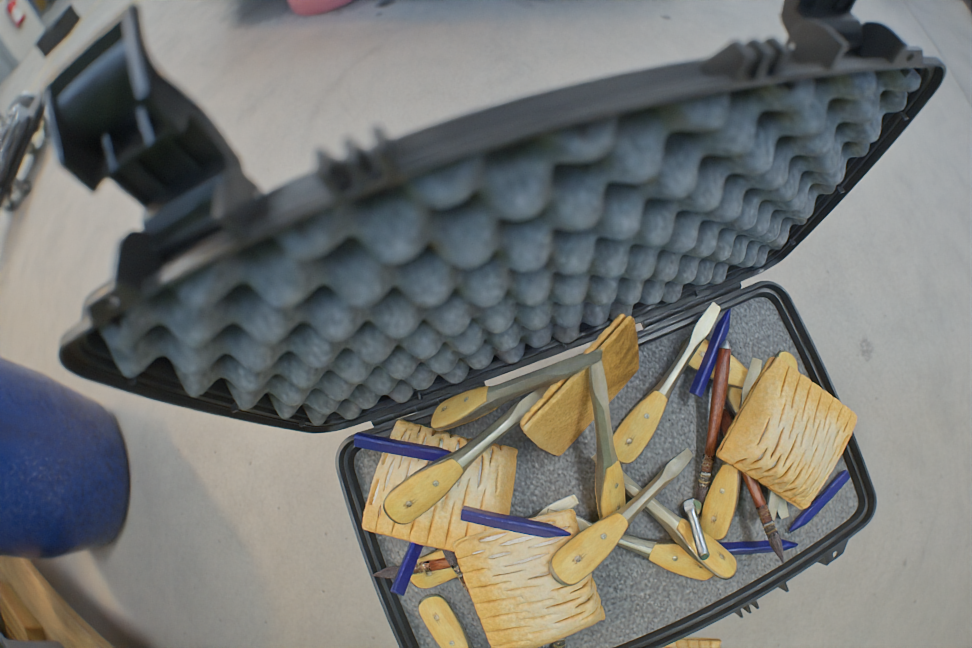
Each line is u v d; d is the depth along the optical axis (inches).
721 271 15.63
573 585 11.68
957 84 31.55
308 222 5.31
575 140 5.68
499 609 11.49
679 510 14.25
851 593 16.49
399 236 6.22
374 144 4.21
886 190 25.49
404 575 12.15
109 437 17.75
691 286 15.98
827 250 23.71
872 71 6.54
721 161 8.53
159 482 18.82
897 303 22.38
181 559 17.18
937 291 22.62
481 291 9.12
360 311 8.32
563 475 15.00
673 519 13.45
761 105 6.75
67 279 24.20
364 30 32.11
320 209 4.61
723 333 15.11
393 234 6.19
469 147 4.78
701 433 15.41
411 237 6.30
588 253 9.42
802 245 23.83
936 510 17.58
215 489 18.96
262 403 10.58
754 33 31.47
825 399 13.40
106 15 48.32
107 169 3.40
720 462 14.99
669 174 7.67
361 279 7.00
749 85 5.30
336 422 14.39
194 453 19.64
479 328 11.78
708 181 8.70
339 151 26.87
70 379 20.92
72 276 24.28
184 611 15.90
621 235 8.69
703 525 13.82
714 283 15.79
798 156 9.76
